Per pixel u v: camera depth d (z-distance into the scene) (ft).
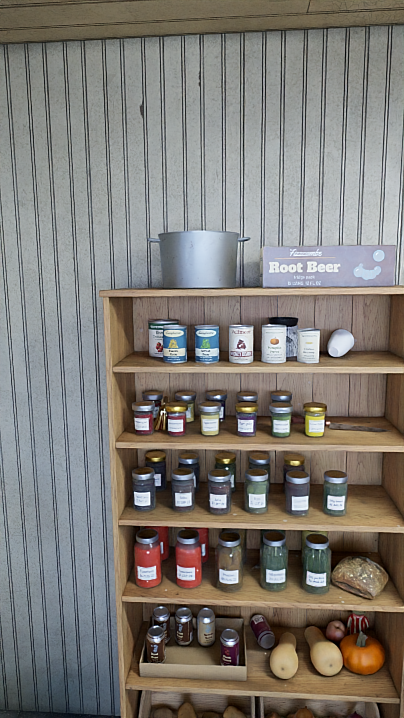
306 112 5.624
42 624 6.969
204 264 5.018
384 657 6.063
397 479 5.577
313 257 5.125
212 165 5.794
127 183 5.902
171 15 5.138
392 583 5.699
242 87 5.633
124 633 5.675
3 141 5.930
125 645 5.726
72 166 5.929
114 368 5.102
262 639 6.175
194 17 5.183
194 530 5.762
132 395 6.082
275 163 5.738
